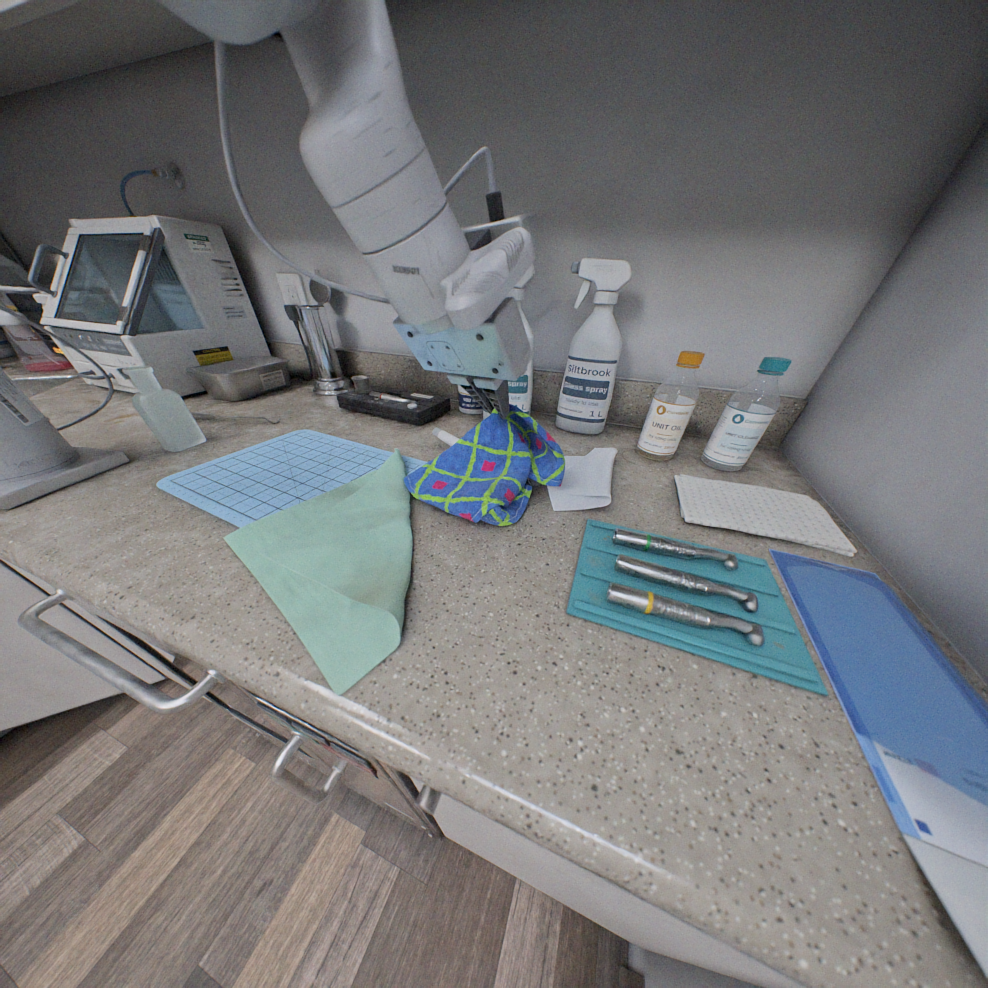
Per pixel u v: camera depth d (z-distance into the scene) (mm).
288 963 600
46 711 831
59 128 710
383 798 568
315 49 163
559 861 315
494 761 179
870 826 161
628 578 292
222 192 663
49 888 665
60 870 685
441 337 276
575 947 623
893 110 349
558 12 389
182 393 680
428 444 528
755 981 315
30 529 328
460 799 176
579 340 502
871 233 401
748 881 145
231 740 886
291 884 678
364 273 656
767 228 429
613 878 153
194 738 887
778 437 548
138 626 253
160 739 883
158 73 579
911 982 125
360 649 230
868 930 135
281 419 603
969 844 156
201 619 248
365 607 260
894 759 184
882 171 373
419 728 191
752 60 361
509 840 356
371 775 390
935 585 269
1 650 699
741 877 146
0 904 647
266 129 569
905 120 350
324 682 212
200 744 877
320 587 275
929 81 332
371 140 161
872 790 173
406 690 209
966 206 330
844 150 374
